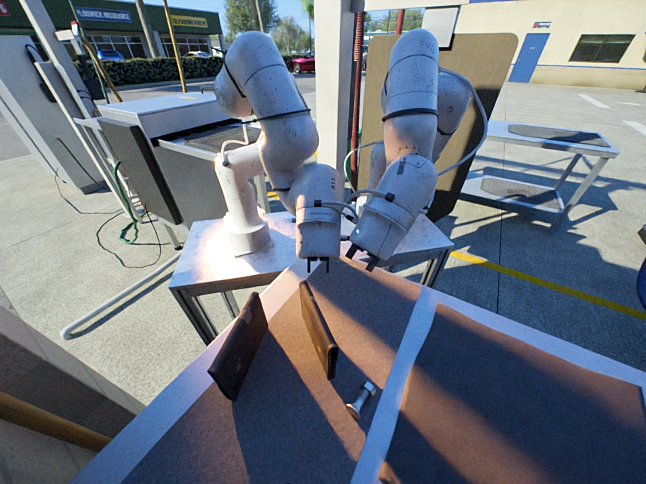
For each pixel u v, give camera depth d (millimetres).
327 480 275
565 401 336
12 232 2180
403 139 348
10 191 2845
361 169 1078
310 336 393
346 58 822
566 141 1799
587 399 338
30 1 1648
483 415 325
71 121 1837
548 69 12216
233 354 308
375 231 342
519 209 2468
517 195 2242
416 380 360
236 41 339
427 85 345
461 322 437
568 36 11288
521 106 7209
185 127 1338
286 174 432
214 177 1605
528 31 11874
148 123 1180
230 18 40247
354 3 741
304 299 370
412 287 503
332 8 720
